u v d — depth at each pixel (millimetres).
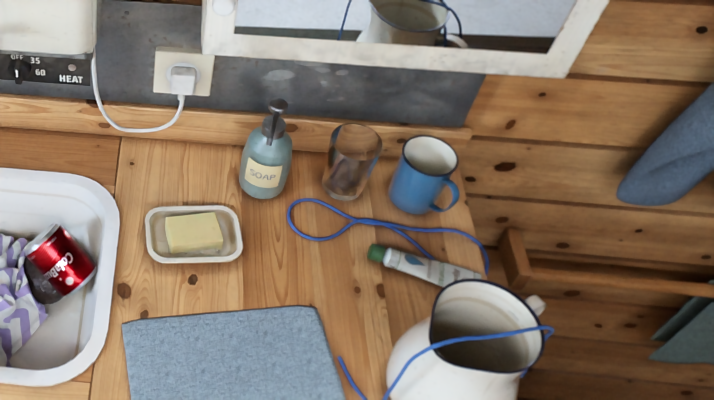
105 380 1012
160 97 1231
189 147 1275
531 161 1256
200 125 1250
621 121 1172
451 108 1170
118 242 1155
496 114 1194
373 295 1085
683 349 1408
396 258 1098
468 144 1247
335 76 1155
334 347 1035
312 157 1254
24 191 1246
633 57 1088
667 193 1168
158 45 1156
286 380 1001
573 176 1267
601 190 1282
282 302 1082
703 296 1306
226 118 1231
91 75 1216
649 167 1125
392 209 1182
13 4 924
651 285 1309
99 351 1035
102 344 1042
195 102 1229
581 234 1366
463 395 859
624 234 1352
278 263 1124
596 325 1554
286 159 1141
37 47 968
